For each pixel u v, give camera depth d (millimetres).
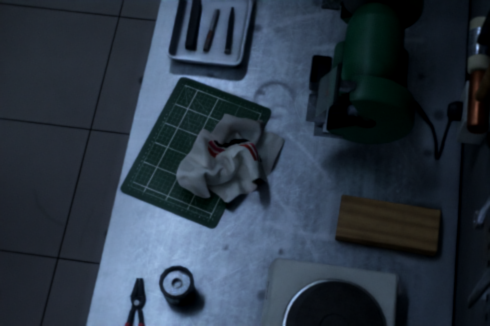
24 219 2758
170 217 1779
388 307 1617
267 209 1781
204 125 1864
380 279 1640
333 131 1758
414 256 1731
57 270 2684
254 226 1766
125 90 2947
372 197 1786
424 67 1913
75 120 2904
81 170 2825
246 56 1936
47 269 2686
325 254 1737
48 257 2703
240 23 1972
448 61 1918
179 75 1920
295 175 1811
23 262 2698
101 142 2866
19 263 2697
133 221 1777
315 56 1879
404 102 1649
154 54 1945
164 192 1800
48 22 3071
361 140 1775
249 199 1791
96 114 2911
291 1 1995
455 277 1735
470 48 1425
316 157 1828
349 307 1608
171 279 1659
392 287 1633
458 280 1695
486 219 1378
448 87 1890
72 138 2875
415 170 1809
